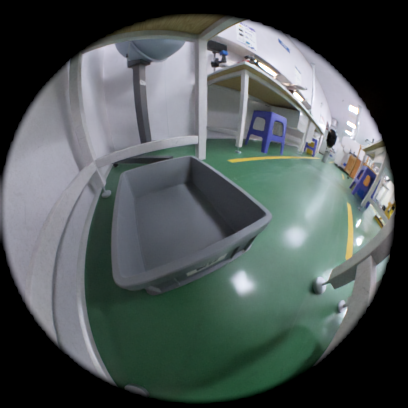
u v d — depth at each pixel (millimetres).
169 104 864
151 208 348
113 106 617
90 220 318
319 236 258
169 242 262
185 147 955
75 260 180
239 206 244
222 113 1153
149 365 58
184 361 77
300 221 316
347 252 173
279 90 511
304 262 208
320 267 181
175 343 108
